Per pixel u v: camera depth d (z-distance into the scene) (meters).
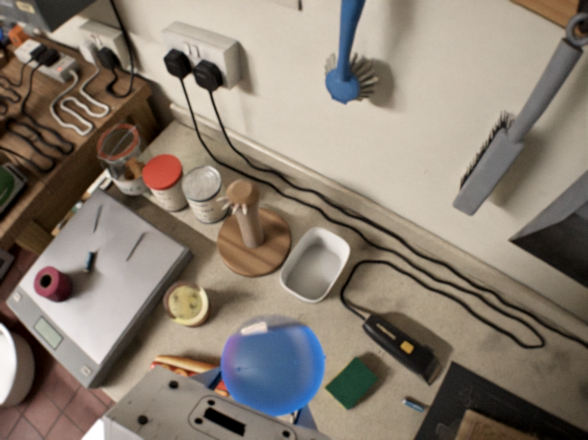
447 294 0.678
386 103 0.502
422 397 0.599
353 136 0.603
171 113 0.908
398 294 0.687
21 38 0.861
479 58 0.363
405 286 0.694
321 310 0.675
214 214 0.720
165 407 0.195
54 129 0.732
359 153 0.630
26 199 0.649
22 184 0.644
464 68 0.385
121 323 0.613
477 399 0.588
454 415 0.577
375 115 0.535
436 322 0.661
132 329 0.623
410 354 0.596
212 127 0.816
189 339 0.649
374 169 0.643
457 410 0.581
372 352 0.638
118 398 0.595
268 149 0.779
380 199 0.708
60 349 0.589
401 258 0.716
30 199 0.649
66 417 1.231
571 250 0.443
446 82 0.416
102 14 0.691
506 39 0.324
